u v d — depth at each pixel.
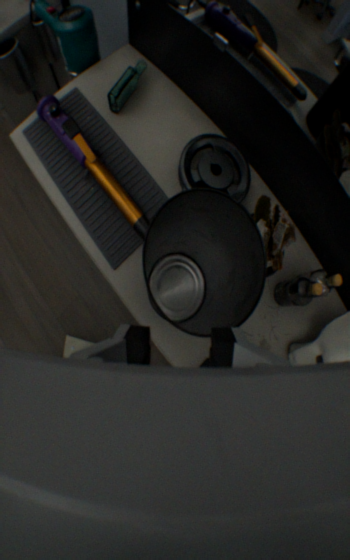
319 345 0.348
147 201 0.371
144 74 0.398
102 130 0.375
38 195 1.212
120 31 0.427
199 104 0.396
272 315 0.379
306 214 0.358
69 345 1.152
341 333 0.339
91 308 1.191
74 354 0.078
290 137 0.288
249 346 0.086
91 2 0.403
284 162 0.329
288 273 0.388
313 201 0.327
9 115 0.607
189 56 0.324
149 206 0.371
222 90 0.328
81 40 0.333
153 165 0.382
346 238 0.308
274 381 0.051
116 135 0.378
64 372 0.054
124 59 0.398
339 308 0.393
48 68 0.586
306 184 0.319
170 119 0.393
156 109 0.392
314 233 0.367
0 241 1.171
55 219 1.210
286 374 0.053
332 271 0.379
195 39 0.288
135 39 0.381
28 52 0.490
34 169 0.364
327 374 0.050
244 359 0.085
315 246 0.384
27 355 0.061
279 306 0.381
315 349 0.349
